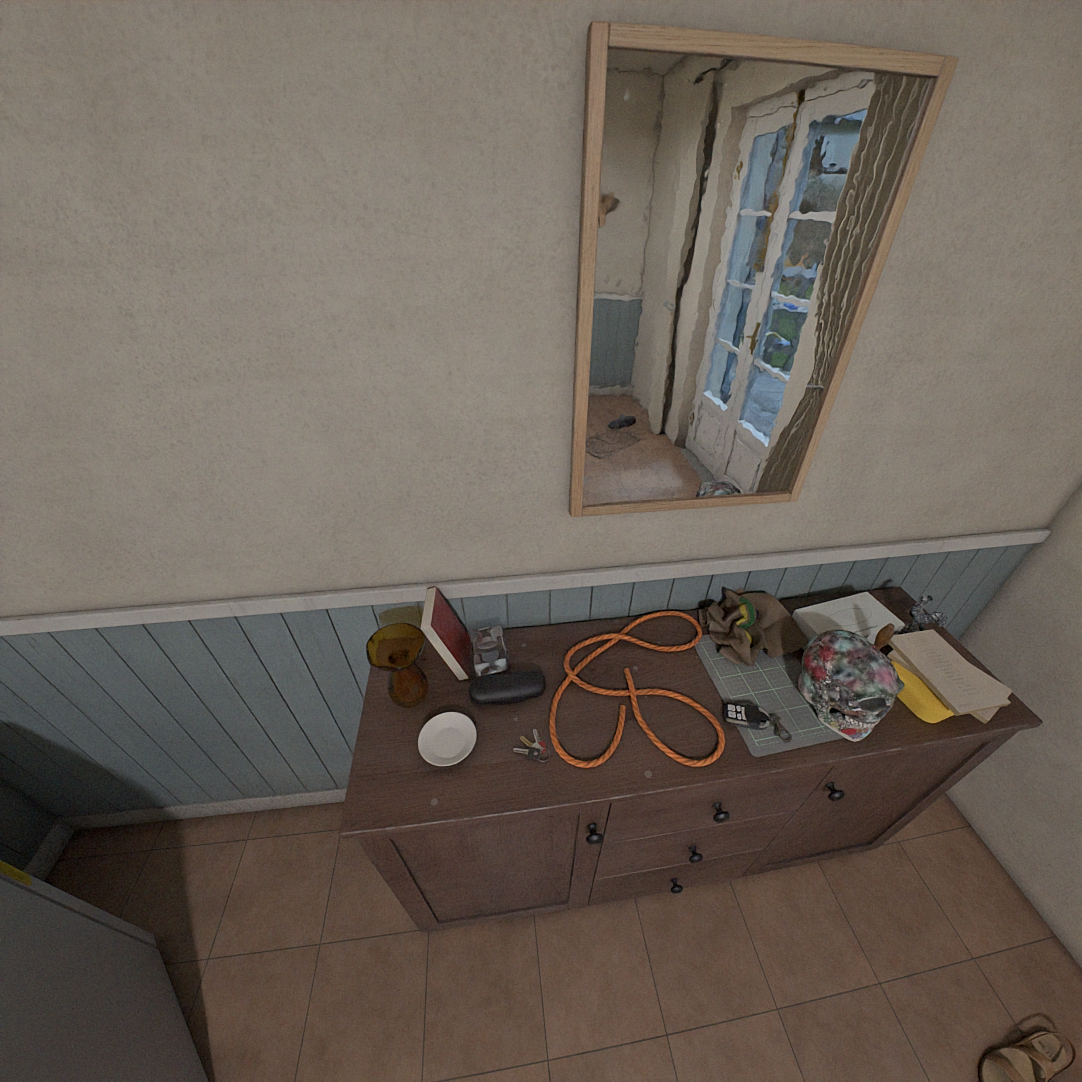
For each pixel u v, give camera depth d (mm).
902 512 1070
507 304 685
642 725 881
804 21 530
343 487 829
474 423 793
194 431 727
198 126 513
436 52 506
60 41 455
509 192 600
